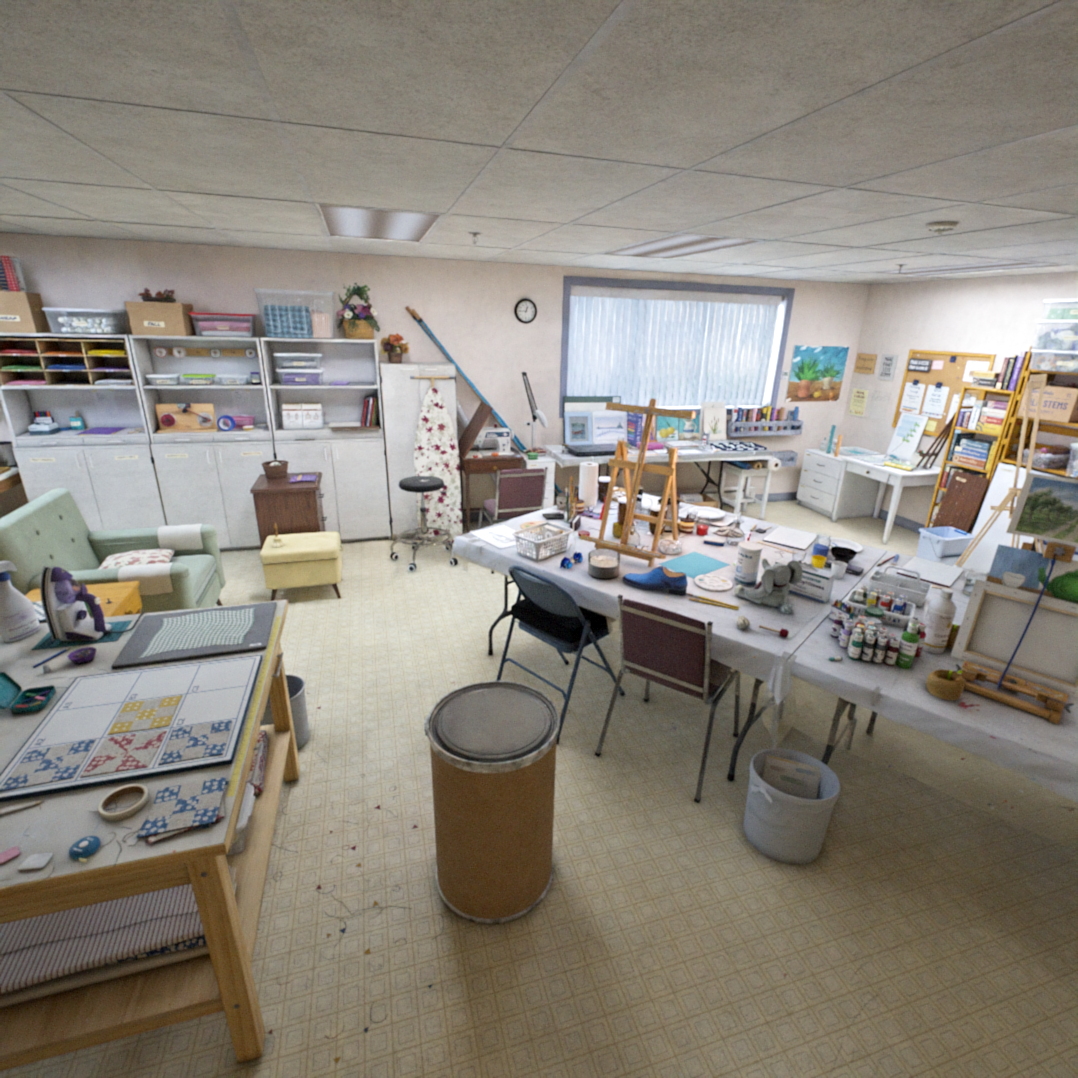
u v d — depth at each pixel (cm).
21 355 426.9
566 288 522.9
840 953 185.9
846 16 93.9
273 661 191.5
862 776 260.4
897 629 237.4
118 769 140.6
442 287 494.6
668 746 275.3
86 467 431.8
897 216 253.4
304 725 267.1
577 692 313.5
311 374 465.8
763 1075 154.9
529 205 252.7
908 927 194.7
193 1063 153.8
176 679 176.0
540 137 160.4
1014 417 458.6
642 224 293.3
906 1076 155.6
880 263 424.4
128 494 445.9
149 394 441.0
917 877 212.8
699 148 165.6
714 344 591.6
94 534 347.8
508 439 518.8
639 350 571.1
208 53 114.5
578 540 324.3
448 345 512.0
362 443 483.0
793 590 266.5
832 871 214.1
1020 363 453.6
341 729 279.9
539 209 261.2
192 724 157.0
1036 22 94.2
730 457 557.7
